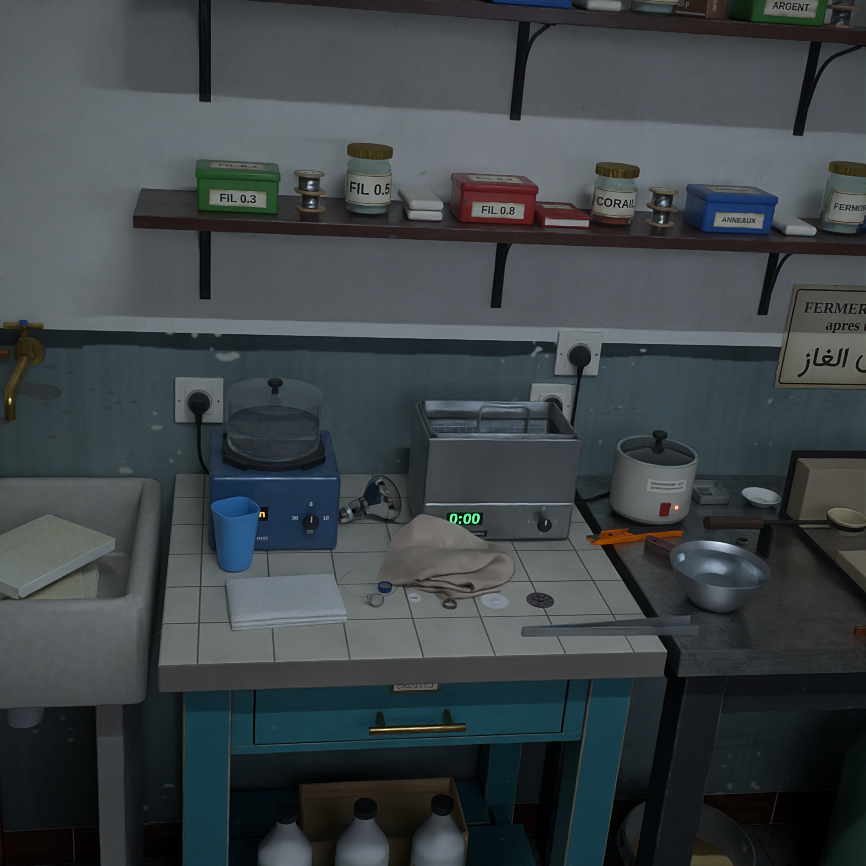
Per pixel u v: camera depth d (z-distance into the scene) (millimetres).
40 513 1999
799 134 1997
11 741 2208
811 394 2203
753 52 1934
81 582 1837
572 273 2031
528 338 2064
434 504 1847
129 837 1952
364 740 1651
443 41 1845
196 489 1996
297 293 1964
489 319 2038
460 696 1648
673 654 1665
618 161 1967
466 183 1781
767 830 2591
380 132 1884
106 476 2034
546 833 2407
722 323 2115
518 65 1875
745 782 2551
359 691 1616
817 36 1738
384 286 1984
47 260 1876
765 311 2116
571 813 1759
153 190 1845
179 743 2272
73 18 1747
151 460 2036
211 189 1722
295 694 1601
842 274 2117
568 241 1797
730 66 1936
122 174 1844
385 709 1635
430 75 1862
